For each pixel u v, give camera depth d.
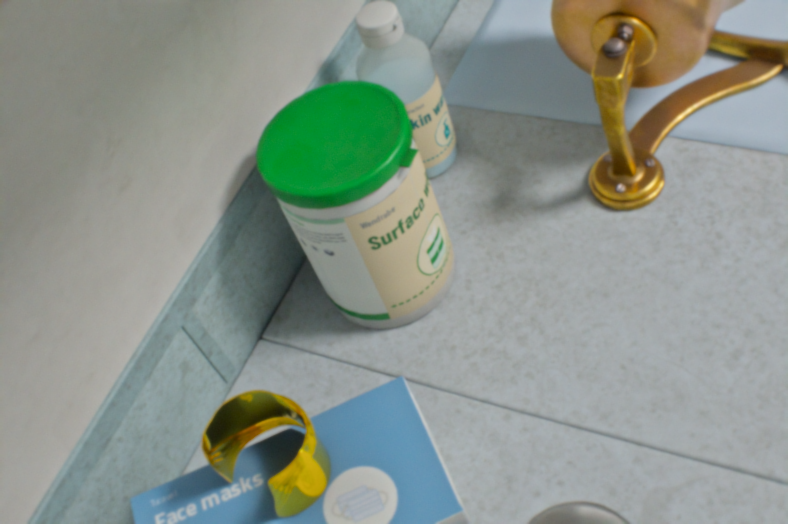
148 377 0.615
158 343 0.618
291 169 0.599
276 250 0.729
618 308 0.655
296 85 0.708
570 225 0.712
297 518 0.529
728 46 0.764
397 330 0.696
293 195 0.584
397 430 0.547
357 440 0.550
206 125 0.624
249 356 0.725
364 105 0.618
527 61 0.836
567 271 0.687
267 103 0.680
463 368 0.660
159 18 0.562
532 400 0.630
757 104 0.732
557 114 0.786
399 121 0.598
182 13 0.579
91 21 0.514
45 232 0.516
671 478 0.569
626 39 0.625
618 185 0.700
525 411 0.627
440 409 0.645
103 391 0.584
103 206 0.553
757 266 0.644
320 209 0.592
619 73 0.607
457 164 0.783
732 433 0.575
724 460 0.566
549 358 0.646
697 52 0.634
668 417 0.595
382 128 0.600
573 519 0.551
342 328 0.711
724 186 0.694
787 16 0.784
